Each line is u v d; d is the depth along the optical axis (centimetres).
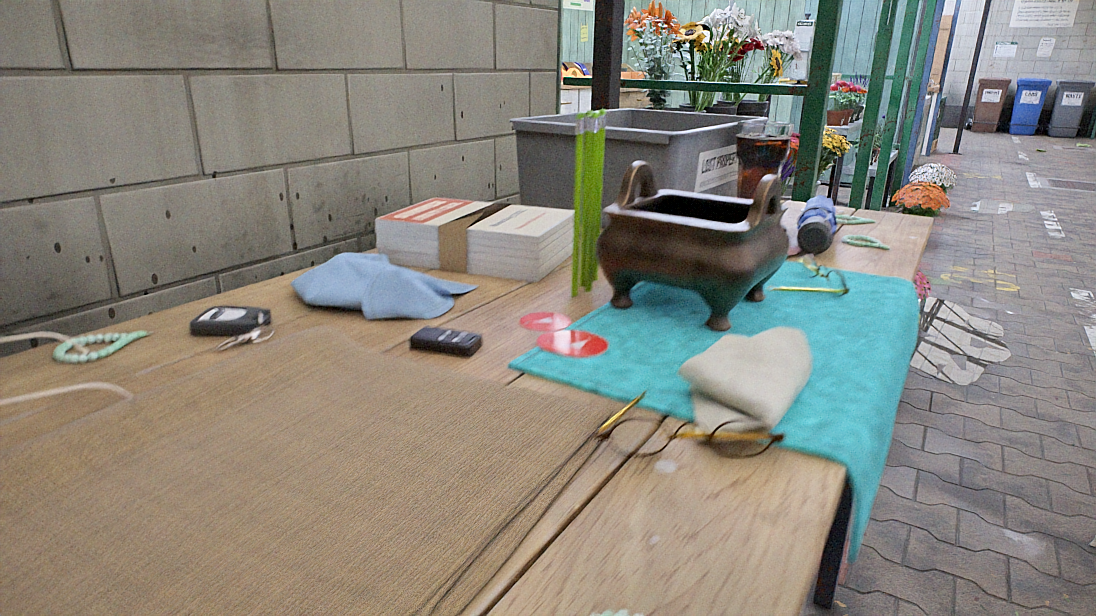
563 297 72.6
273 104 146.3
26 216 111.3
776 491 40.5
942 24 795.5
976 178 688.3
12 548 33.6
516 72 220.4
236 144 140.7
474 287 74.6
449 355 57.9
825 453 43.7
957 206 546.3
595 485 40.8
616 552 35.2
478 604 31.6
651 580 33.3
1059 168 773.4
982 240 439.6
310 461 41.3
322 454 42.1
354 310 67.5
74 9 111.4
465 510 36.9
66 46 111.9
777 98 565.8
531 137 104.5
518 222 81.6
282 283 74.9
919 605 139.9
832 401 50.2
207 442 43.1
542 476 40.1
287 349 53.6
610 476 42.3
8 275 110.7
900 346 64.0
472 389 50.8
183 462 40.9
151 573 32.2
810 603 139.6
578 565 34.2
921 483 181.0
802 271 82.1
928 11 491.0
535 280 77.4
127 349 57.5
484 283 76.5
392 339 60.8
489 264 78.7
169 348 57.9
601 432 43.4
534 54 226.7
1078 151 943.0
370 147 172.5
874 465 48.3
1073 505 173.3
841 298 72.9
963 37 1215.9
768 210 64.8
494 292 73.6
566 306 70.0
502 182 225.0
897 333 64.9
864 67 599.0
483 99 207.9
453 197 204.6
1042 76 1173.9
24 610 29.9
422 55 182.0
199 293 140.0
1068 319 303.1
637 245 63.4
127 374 53.1
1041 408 222.7
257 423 45.4
